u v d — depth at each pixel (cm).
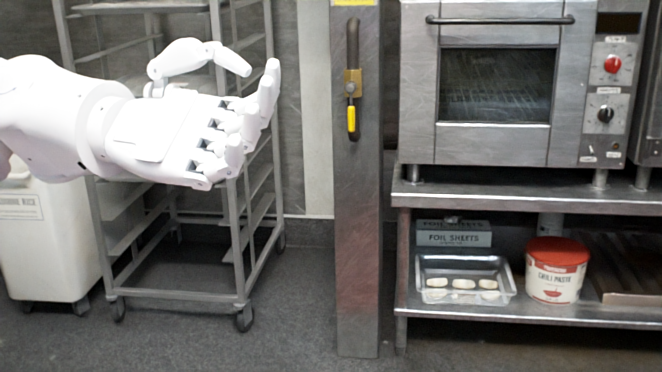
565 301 195.1
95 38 259.6
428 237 235.7
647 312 190.4
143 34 255.7
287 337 216.5
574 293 194.9
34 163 51.3
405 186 183.9
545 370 195.3
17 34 264.4
